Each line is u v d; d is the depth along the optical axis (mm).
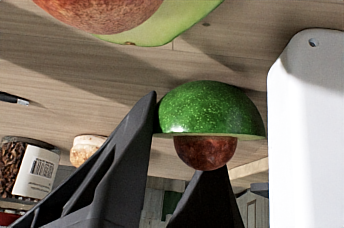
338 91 111
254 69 162
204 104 135
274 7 119
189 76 177
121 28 65
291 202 99
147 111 143
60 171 2553
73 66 184
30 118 289
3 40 166
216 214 171
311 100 109
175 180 4164
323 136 103
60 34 154
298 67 115
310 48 118
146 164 124
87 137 304
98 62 175
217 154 152
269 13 122
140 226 3914
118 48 159
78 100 232
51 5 54
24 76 205
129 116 156
